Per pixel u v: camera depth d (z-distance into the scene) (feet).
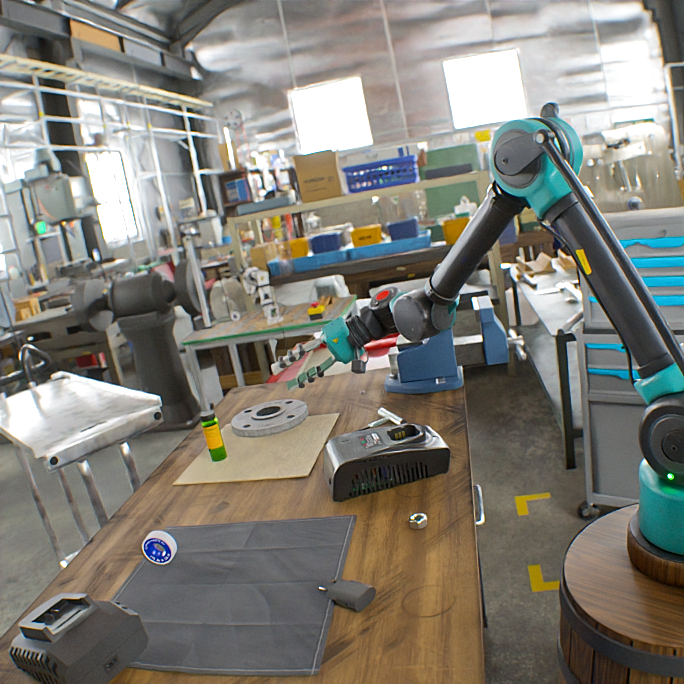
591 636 2.372
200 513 3.282
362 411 4.372
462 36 44.162
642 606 2.354
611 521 3.019
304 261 13.016
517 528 7.218
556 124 2.675
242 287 12.860
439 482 3.140
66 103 30.965
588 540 2.913
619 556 2.725
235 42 46.833
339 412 4.441
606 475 6.718
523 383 11.961
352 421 4.220
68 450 4.171
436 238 17.524
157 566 2.798
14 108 27.637
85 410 5.041
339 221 49.629
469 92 45.575
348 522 2.919
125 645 2.102
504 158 2.641
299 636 2.160
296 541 2.833
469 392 12.088
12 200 23.487
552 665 4.950
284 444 4.020
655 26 41.441
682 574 2.369
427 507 2.919
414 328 3.674
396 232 12.688
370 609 2.251
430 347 4.504
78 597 2.179
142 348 13.009
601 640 2.315
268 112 48.049
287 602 2.379
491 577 6.408
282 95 47.507
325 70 46.466
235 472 3.720
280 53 46.588
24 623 2.100
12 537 9.249
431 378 4.570
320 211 49.641
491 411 10.936
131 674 2.061
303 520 3.017
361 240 12.858
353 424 4.163
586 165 7.503
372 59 45.696
